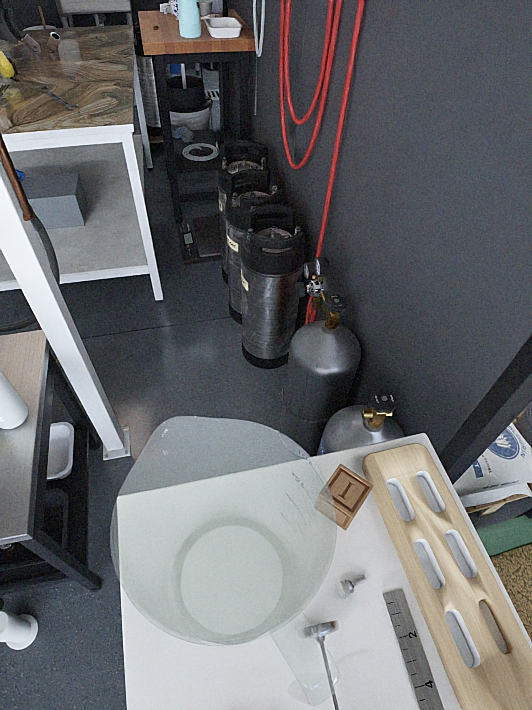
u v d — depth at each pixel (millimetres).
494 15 585
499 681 422
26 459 872
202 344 1853
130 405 1642
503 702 410
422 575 488
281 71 1345
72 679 1087
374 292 1129
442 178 774
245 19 1964
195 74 4050
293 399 1298
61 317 1001
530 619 921
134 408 1635
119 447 1508
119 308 1973
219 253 2174
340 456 601
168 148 2090
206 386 1713
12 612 1179
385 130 937
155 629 458
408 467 575
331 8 1051
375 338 1169
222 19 1868
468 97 670
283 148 1716
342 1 1018
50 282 941
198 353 1820
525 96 563
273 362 1740
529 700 411
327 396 1218
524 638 448
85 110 1433
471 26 632
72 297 2009
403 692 428
